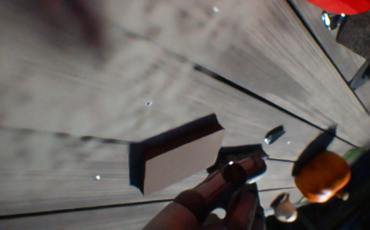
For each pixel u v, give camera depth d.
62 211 0.275
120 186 0.300
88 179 0.263
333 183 0.630
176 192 0.388
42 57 0.165
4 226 0.240
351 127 0.721
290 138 0.508
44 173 0.226
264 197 0.686
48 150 0.213
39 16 0.150
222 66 0.265
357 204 2.944
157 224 0.152
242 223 0.165
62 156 0.225
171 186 0.368
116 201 0.316
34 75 0.169
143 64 0.209
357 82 0.509
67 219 0.285
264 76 0.319
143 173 0.290
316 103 0.467
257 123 0.389
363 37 0.327
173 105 0.261
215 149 0.339
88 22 0.166
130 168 0.289
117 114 0.229
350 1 0.185
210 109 0.300
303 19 0.299
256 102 0.348
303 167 0.669
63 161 0.230
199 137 0.305
